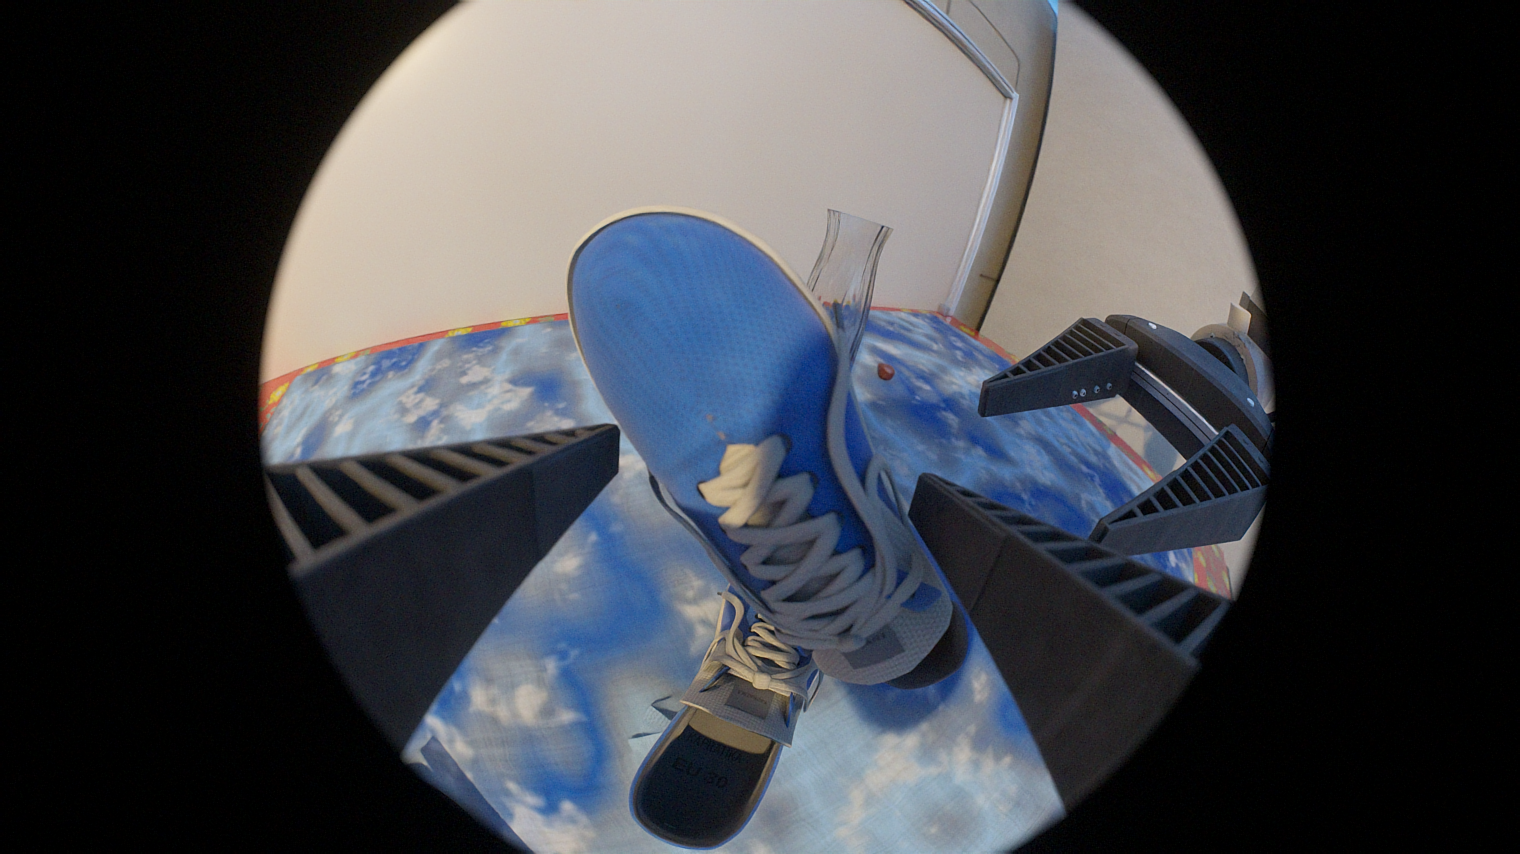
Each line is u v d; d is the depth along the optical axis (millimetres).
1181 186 430
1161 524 55
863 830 84
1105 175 706
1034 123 950
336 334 242
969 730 135
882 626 76
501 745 85
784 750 128
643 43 285
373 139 147
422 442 222
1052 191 928
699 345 73
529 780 76
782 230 587
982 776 104
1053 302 1065
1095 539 65
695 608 192
